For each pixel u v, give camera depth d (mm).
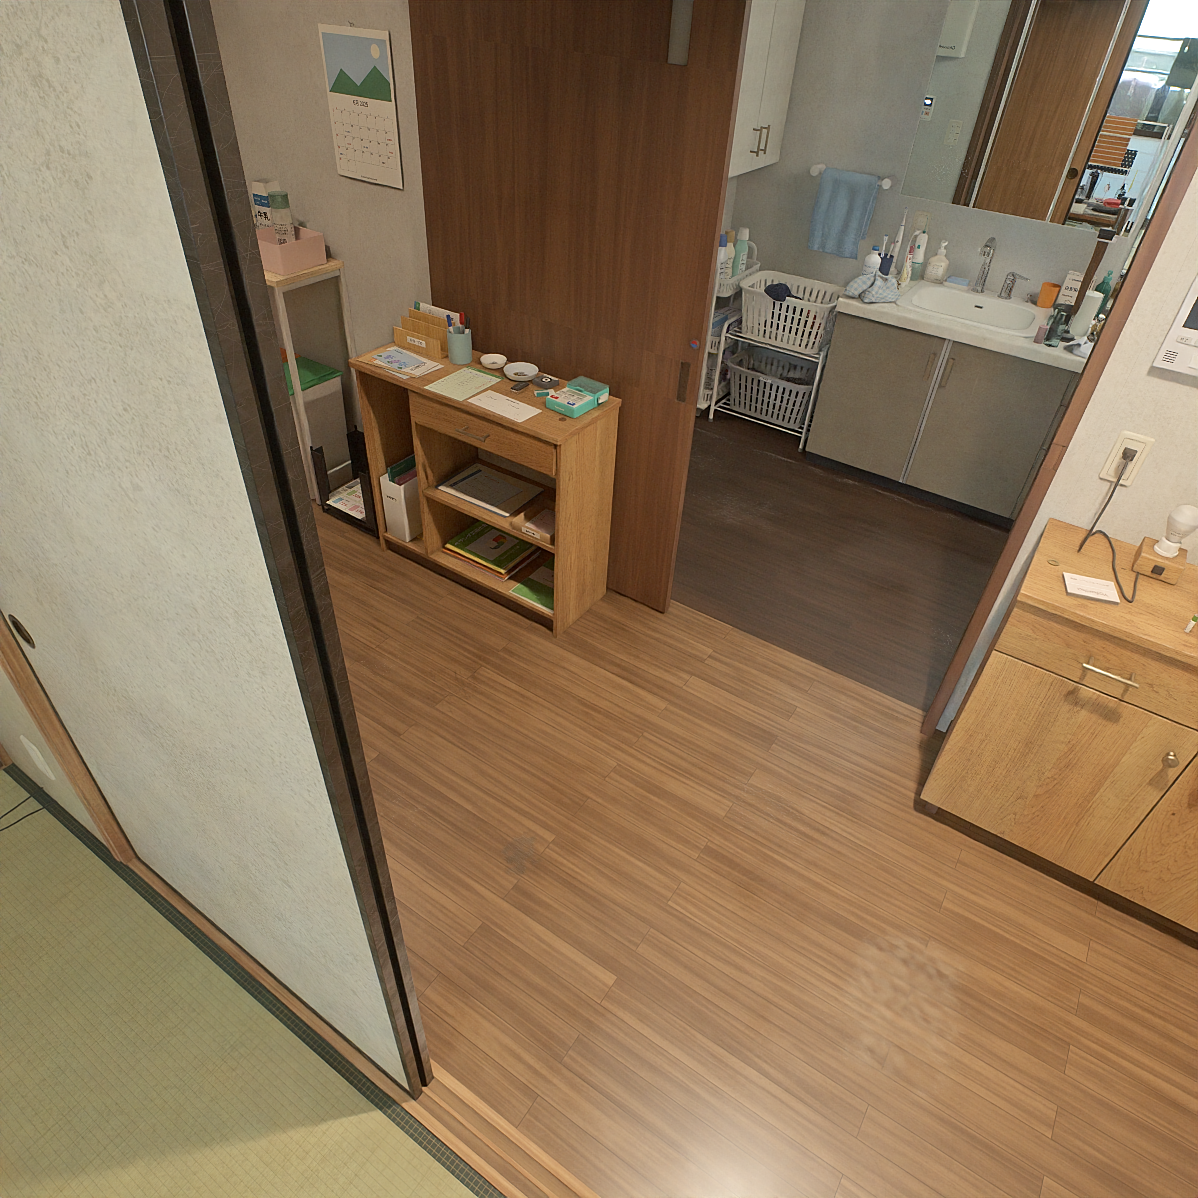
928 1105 1639
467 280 2546
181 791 1381
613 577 2871
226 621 877
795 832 2145
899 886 2033
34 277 721
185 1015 1703
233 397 633
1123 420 1754
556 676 2560
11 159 640
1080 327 3001
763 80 3177
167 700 1152
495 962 1830
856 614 2881
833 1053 1711
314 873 1181
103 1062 1622
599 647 2676
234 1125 1549
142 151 540
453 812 2141
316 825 1061
